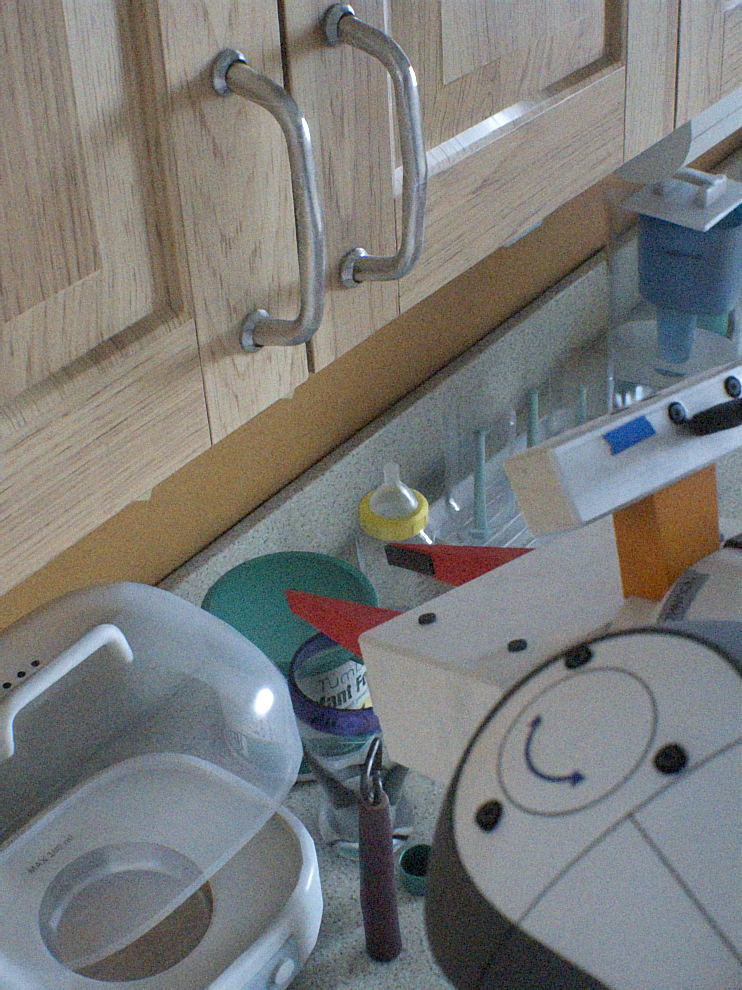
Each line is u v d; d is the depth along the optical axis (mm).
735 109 1171
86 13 517
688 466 418
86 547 1111
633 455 409
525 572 501
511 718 284
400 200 720
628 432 408
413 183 647
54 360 579
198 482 1196
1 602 1054
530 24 758
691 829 244
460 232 776
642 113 897
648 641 280
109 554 1136
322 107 644
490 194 786
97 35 527
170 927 979
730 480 1435
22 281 540
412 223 662
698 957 231
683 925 235
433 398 1411
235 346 658
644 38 865
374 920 969
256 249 644
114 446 616
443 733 458
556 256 1552
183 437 651
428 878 291
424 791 1133
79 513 613
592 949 243
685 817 245
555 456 395
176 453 651
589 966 243
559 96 810
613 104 863
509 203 806
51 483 592
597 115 851
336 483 1326
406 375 1394
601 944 242
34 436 574
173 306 622
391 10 669
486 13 721
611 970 239
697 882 238
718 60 962
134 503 1139
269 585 1140
